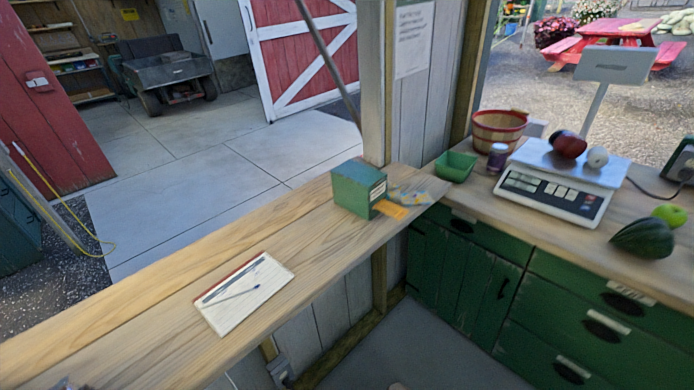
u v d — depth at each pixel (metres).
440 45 1.218
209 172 3.315
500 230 1.063
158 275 0.775
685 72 4.812
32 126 2.776
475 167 1.289
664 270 0.801
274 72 4.157
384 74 0.947
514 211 1.038
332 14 4.437
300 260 0.779
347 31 4.715
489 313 1.298
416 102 1.256
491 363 1.487
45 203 2.103
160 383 0.557
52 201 3.066
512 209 1.047
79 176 3.152
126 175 3.406
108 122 4.987
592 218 0.924
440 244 1.332
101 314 0.692
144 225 2.620
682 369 0.832
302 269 0.754
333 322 1.494
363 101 1.040
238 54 5.825
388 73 0.952
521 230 0.963
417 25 1.073
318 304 1.334
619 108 3.875
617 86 4.530
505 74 5.499
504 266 1.125
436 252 1.376
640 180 1.126
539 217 1.004
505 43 7.749
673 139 3.130
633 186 1.100
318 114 4.548
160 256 2.288
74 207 2.951
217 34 5.443
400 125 1.241
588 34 4.798
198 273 0.770
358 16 0.895
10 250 2.196
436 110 1.393
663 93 4.159
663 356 0.852
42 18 5.284
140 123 4.827
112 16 5.877
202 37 5.368
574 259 0.878
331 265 0.757
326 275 0.733
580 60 1.027
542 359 1.188
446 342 1.588
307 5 4.115
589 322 0.964
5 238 2.152
